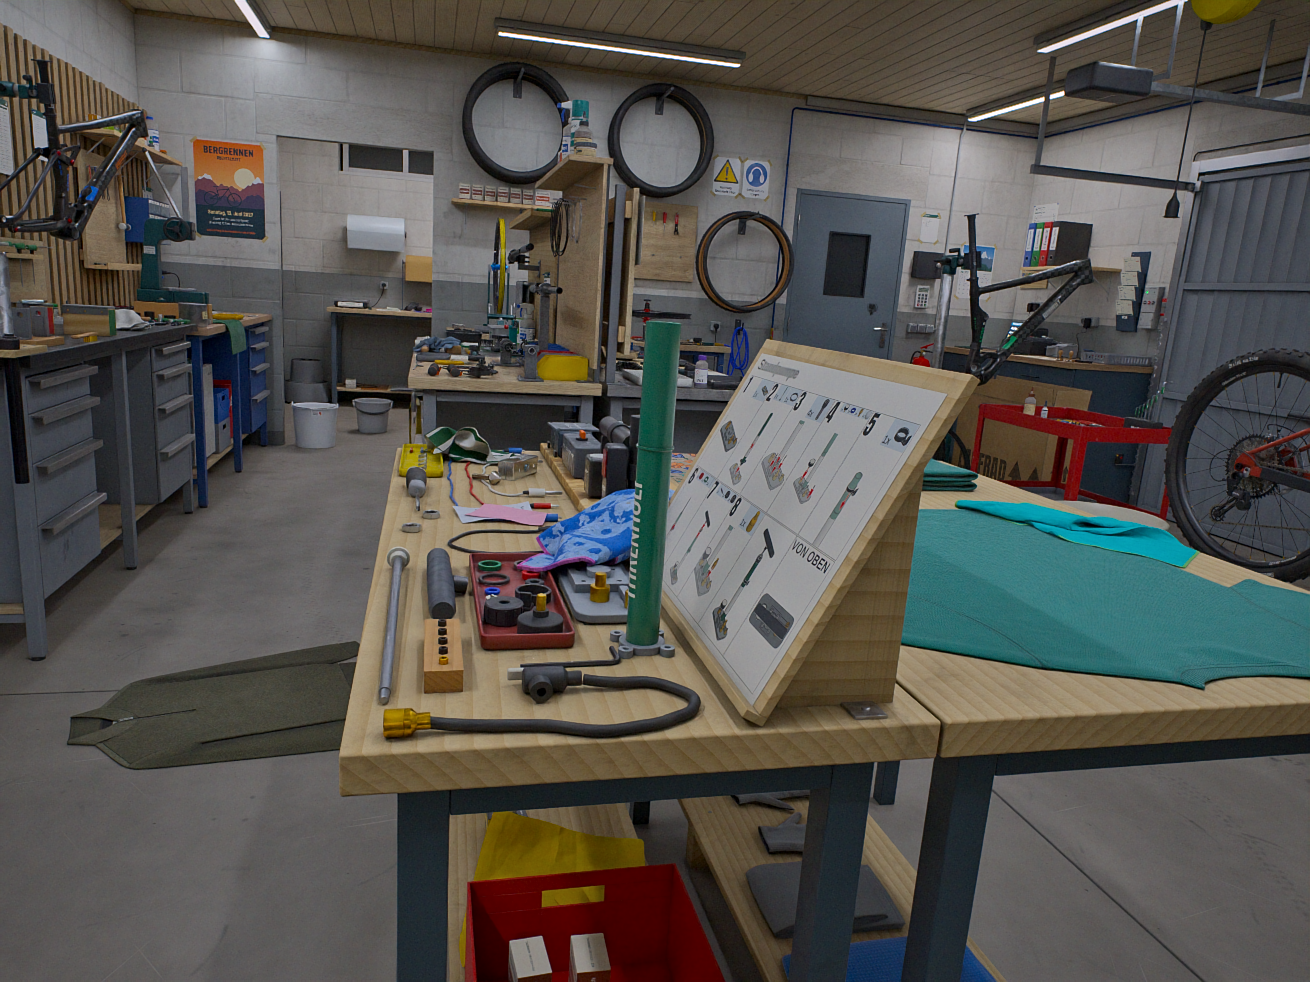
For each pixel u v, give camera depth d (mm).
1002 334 7412
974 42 5053
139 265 5103
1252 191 5222
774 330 6949
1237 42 4747
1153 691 855
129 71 5468
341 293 8579
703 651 833
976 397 4915
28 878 1763
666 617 964
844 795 792
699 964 1185
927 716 769
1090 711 801
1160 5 4066
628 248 2886
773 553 833
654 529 836
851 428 821
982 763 819
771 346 1096
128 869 1809
